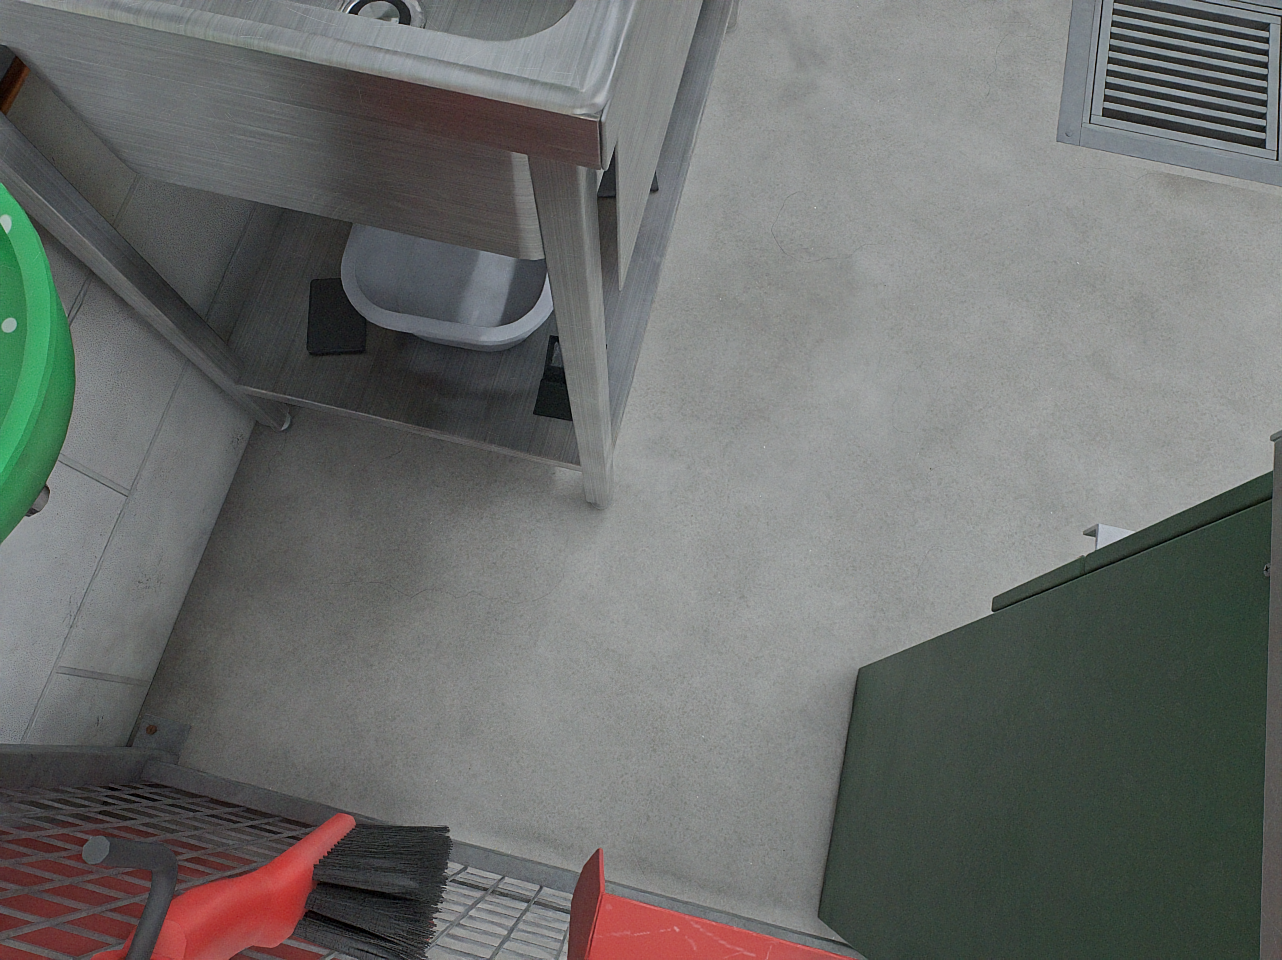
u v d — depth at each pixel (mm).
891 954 875
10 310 519
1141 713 535
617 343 1235
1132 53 1656
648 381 1435
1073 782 597
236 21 526
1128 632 572
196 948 245
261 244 1308
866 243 1514
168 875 225
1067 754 615
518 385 1215
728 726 1274
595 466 1166
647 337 1459
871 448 1402
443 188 693
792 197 1541
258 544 1350
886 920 914
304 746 1262
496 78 513
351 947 348
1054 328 1468
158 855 217
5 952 676
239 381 1215
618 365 1225
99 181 962
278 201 782
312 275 1265
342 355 1228
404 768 1254
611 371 1222
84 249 896
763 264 1501
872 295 1484
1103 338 1462
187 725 1266
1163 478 1390
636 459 1395
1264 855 397
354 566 1341
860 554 1351
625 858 1220
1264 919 388
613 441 1192
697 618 1320
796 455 1398
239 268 1266
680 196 1318
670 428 1411
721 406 1423
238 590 1329
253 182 759
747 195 1542
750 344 1456
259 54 526
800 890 1209
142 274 973
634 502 1374
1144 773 518
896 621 1320
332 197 751
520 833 1229
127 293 983
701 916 1117
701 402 1425
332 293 1245
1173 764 492
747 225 1524
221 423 1313
